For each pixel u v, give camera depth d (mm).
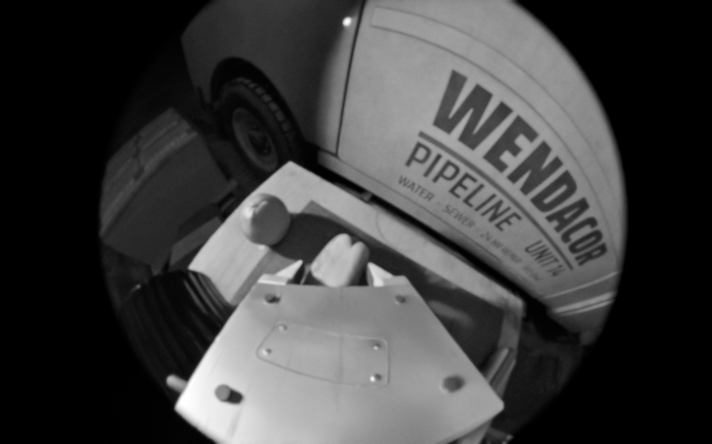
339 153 541
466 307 180
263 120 578
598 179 117
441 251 217
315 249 182
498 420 403
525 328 914
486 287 201
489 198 373
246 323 50
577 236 229
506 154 269
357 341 53
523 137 218
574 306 356
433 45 186
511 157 265
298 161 749
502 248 462
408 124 353
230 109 621
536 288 478
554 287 397
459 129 297
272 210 146
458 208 461
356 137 458
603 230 144
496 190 345
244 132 805
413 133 365
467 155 331
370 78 300
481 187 367
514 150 250
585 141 110
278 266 163
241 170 1140
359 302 78
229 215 841
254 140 771
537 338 857
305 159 800
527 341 840
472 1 78
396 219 720
